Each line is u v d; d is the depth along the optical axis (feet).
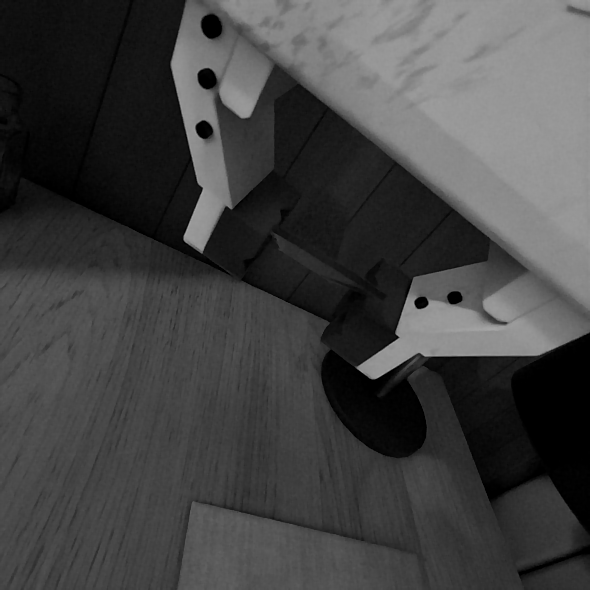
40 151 1.320
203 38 0.181
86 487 0.837
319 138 1.324
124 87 1.211
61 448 0.860
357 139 1.330
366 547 1.099
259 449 1.136
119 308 1.198
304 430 1.278
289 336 1.563
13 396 0.877
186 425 1.061
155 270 1.395
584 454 0.373
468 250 1.617
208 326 1.355
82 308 1.126
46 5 1.086
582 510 0.370
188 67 0.193
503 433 2.460
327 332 0.294
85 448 0.886
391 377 1.509
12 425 0.839
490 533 1.437
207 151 0.222
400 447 1.430
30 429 0.852
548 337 0.209
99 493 0.842
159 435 1.001
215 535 0.903
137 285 1.301
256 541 0.944
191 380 1.167
